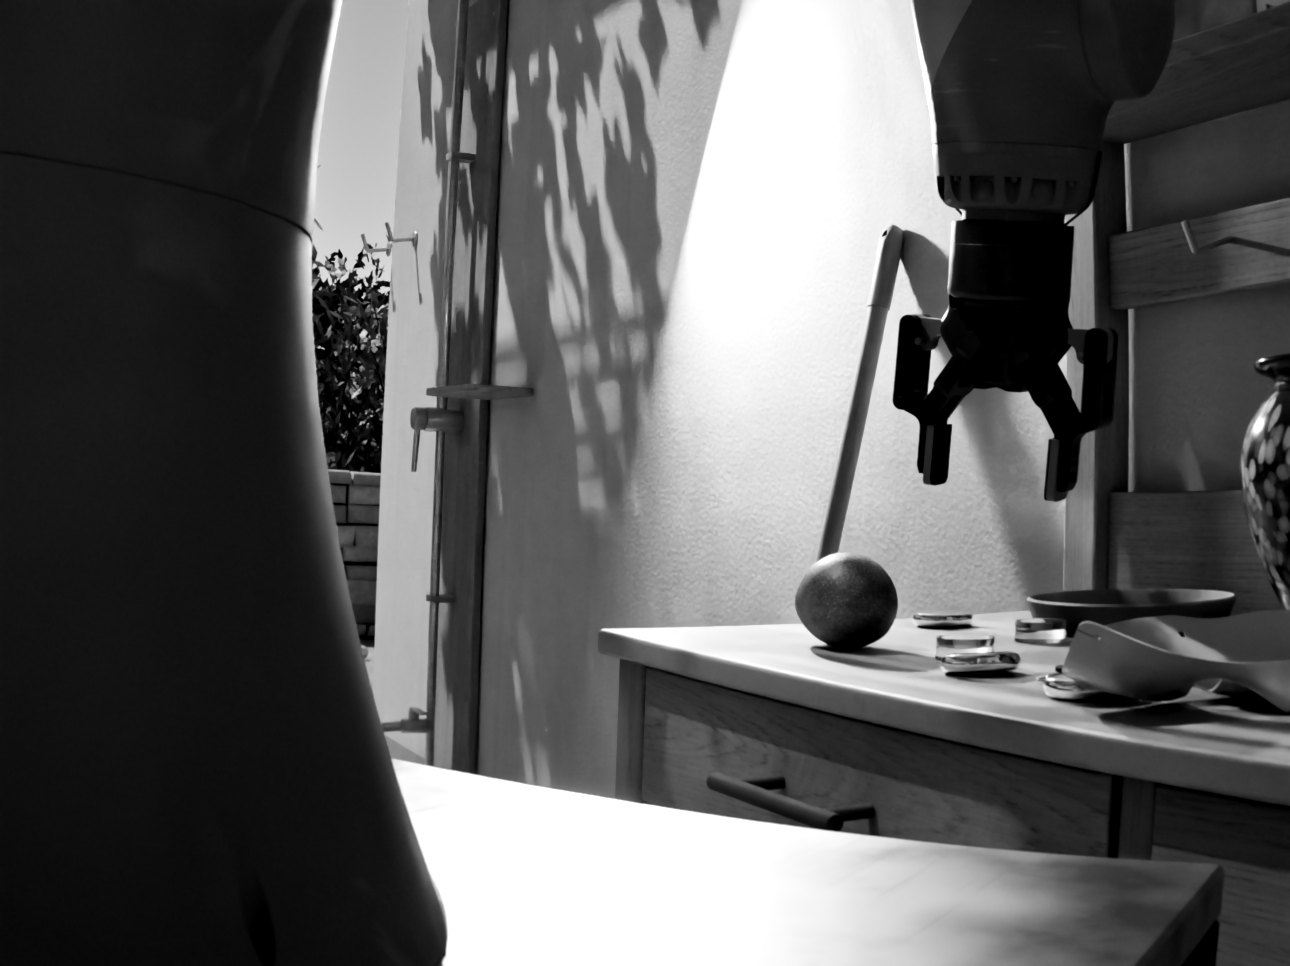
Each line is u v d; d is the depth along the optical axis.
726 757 0.970
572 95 2.676
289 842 0.245
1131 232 1.338
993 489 1.517
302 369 0.308
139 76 0.268
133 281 0.262
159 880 0.220
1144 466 1.323
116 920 0.211
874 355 1.676
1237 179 1.265
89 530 0.240
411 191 3.486
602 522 2.355
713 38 2.216
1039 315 0.869
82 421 0.246
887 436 1.702
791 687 0.886
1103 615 1.043
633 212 2.392
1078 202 0.863
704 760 0.995
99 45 0.262
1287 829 0.549
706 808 0.983
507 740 2.599
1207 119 1.289
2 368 0.240
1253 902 0.555
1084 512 1.319
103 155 0.262
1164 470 1.299
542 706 2.478
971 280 0.872
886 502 1.685
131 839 0.220
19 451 0.237
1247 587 1.144
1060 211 0.864
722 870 0.375
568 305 2.581
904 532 1.646
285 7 0.301
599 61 2.586
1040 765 0.696
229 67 0.286
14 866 0.206
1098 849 0.647
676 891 0.353
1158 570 1.241
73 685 0.226
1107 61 0.825
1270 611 0.776
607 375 2.405
